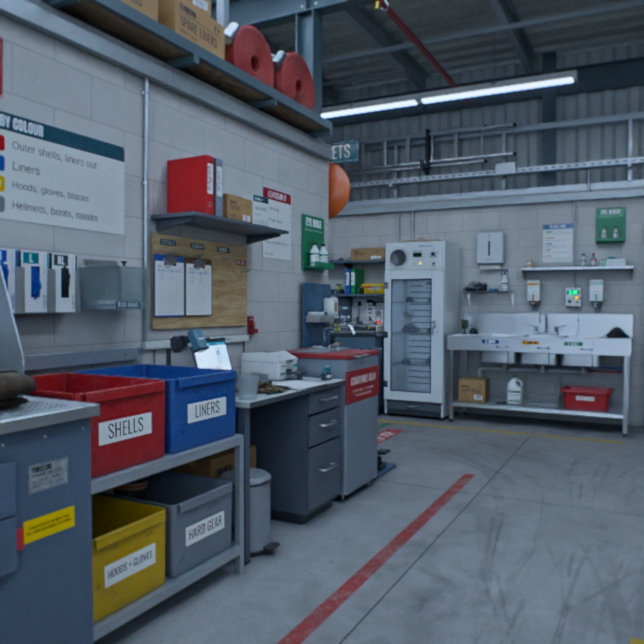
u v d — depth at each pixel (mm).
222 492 2669
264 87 3819
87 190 2810
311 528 3367
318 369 3852
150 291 3185
